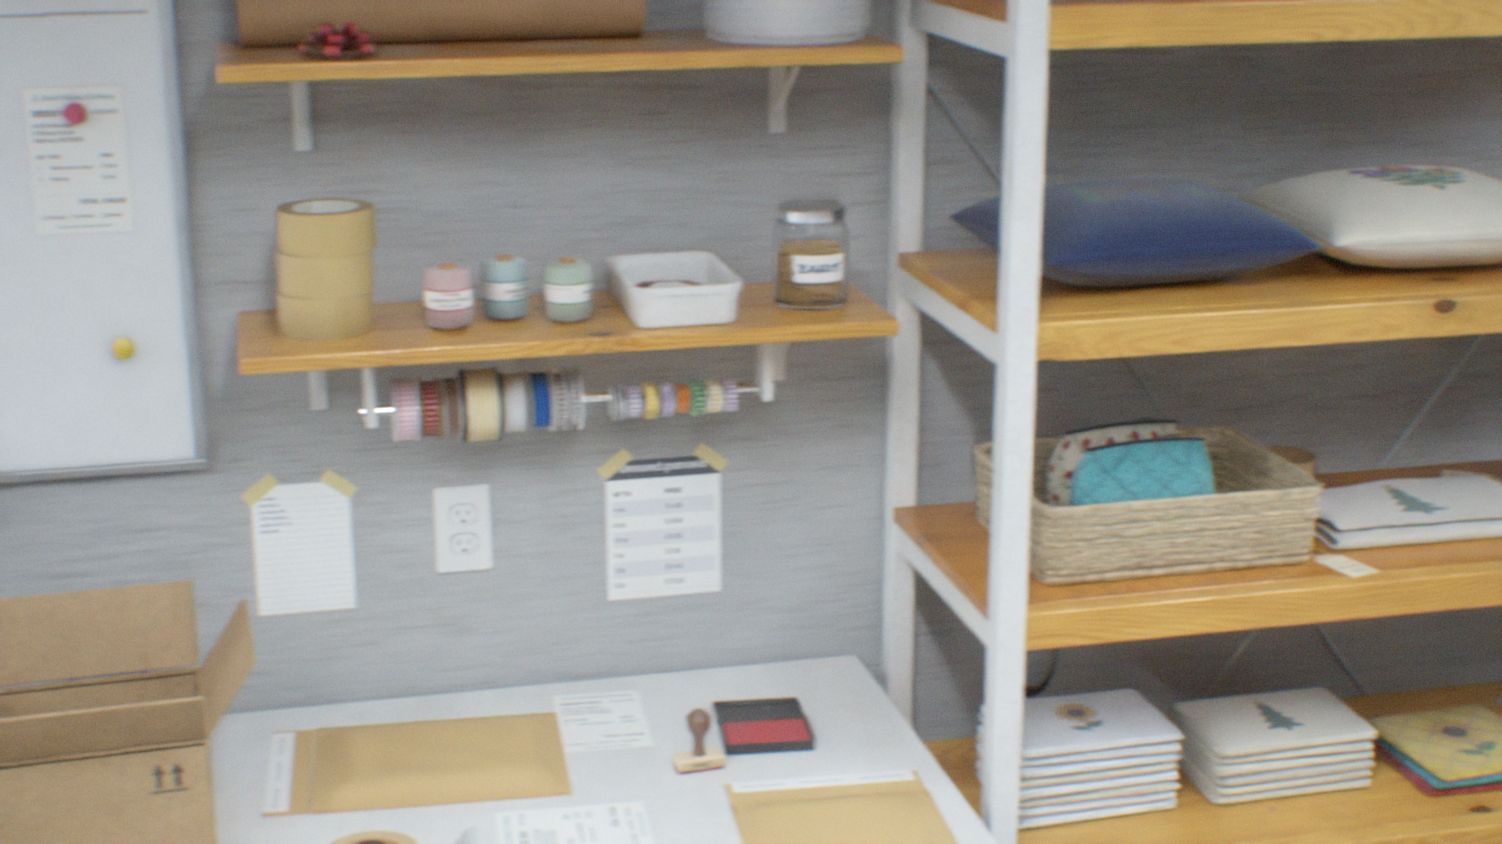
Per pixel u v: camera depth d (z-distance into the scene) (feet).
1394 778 9.019
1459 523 8.645
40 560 8.422
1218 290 8.024
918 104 8.572
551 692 8.943
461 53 7.636
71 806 7.313
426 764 8.138
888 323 8.124
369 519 8.688
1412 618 9.999
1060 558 8.080
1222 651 9.807
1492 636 10.132
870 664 9.404
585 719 8.672
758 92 8.567
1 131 7.893
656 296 7.943
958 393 9.139
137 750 7.324
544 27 7.952
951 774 9.067
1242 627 8.072
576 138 8.448
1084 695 8.994
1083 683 9.683
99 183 8.023
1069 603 7.948
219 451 8.466
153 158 8.046
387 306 8.375
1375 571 8.258
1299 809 8.745
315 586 8.710
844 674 9.120
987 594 8.040
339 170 8.268
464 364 8.599
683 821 7.810
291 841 7.668
